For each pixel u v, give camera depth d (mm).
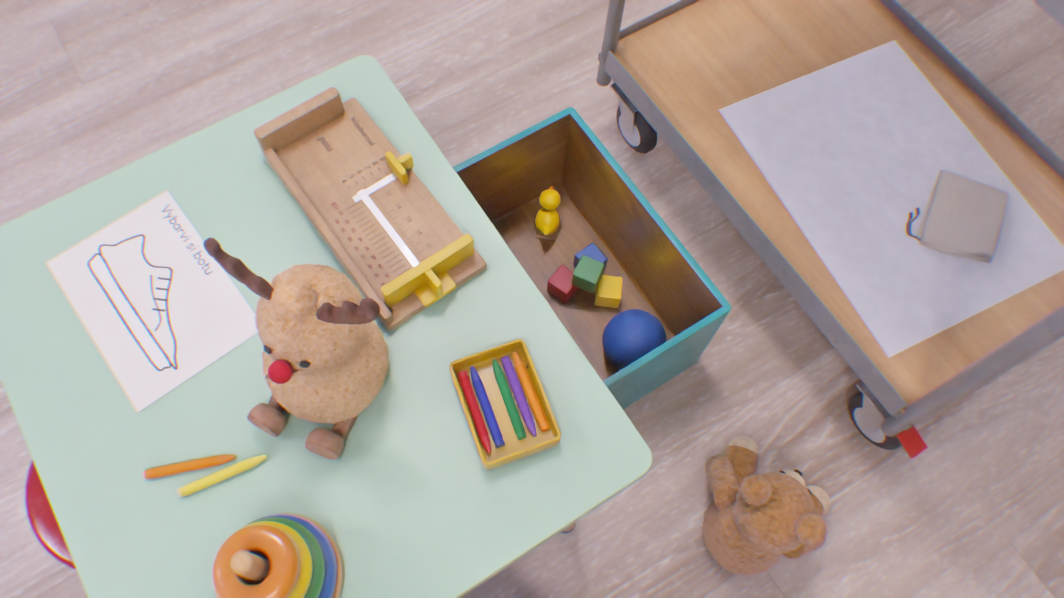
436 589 758
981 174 1264
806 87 1325
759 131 1287
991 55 1618
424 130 965
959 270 1195
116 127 1506
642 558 1215
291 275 698
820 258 1199
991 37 1637
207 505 785
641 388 1246
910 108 1312
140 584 754
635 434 822
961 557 1223
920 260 1201
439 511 787
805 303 1185
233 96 1539
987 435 1301
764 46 1358
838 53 1356
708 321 1133
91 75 1553
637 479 807
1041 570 1217
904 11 1373
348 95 983
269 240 902
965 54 1617
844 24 1382
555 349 857
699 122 1293
